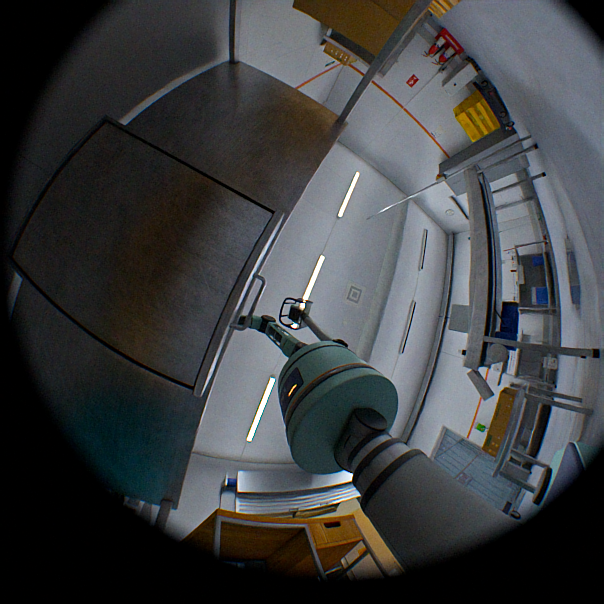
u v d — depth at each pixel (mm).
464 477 1597
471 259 1301
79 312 123
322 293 3027
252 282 417
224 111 449
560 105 263
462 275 4553
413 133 3047
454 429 2321
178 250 259
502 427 478
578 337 563
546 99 340
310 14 407
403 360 3635
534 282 2553
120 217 201
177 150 361
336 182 3676
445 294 4806
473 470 1752
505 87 849
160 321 216
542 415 1140
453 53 1361
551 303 2033
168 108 347
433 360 3833
